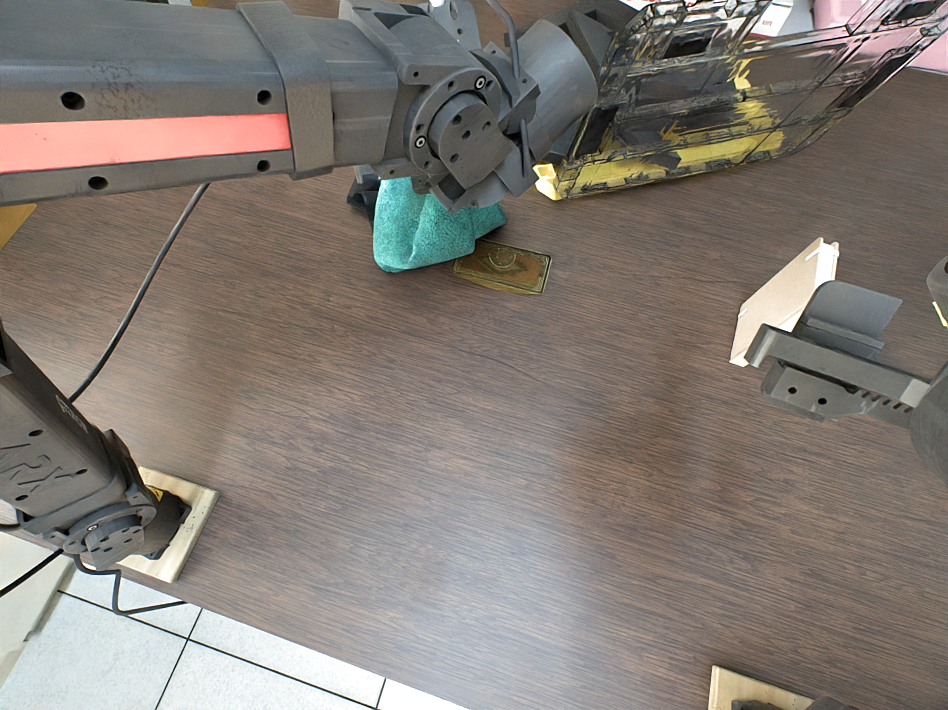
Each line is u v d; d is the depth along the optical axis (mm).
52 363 541
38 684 1020
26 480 268
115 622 1066
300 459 502
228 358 545
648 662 434
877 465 505
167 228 614
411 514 482
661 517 482
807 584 460
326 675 1031
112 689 1018
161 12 174
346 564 463
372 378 537
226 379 536
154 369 539
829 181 654
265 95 185
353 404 526
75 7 158
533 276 574
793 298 455
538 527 478
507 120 281
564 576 461
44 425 245
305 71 182
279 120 193
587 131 473
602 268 597
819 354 192
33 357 544
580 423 519
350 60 201
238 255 599
